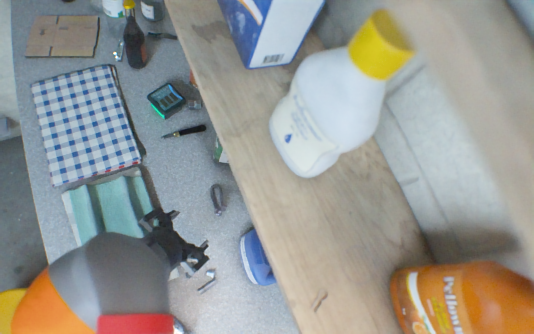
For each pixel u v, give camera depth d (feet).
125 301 0.849
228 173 2.766
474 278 0.881
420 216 1.422
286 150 1.271
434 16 0.325
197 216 2.562
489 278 0.846
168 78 2.930
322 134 1.016
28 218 4.689
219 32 1.504
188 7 1.510
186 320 2.272
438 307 1.000
